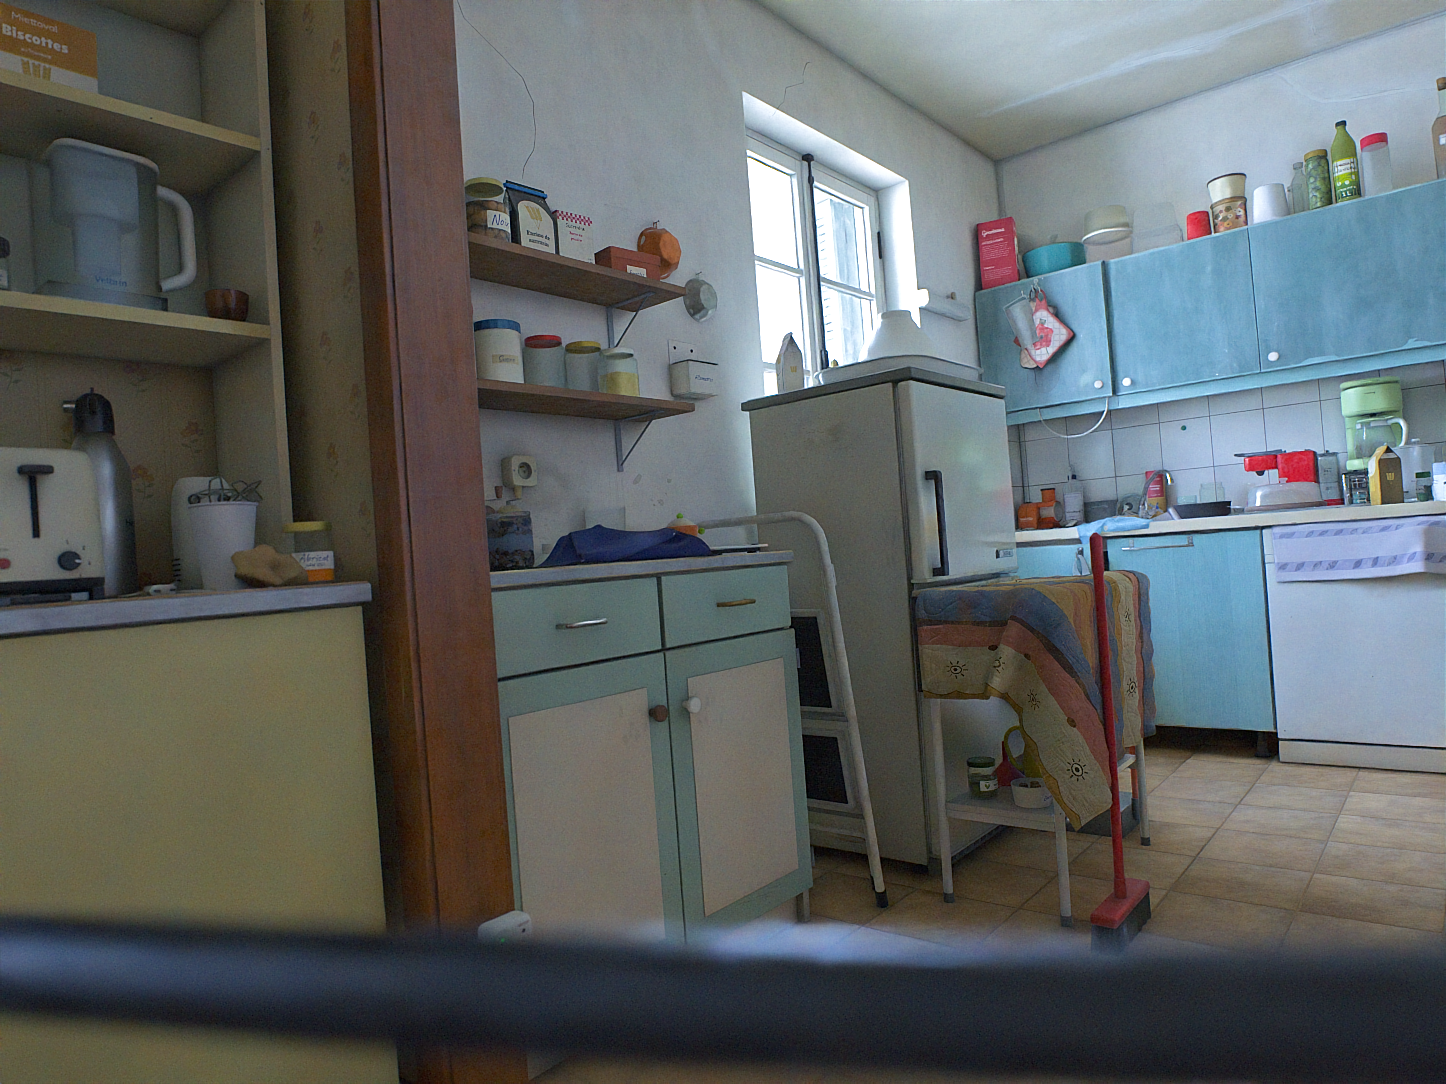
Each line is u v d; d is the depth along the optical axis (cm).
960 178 396.2
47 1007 15.1
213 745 111.5
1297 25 319.8
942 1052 11.7
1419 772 282.7
